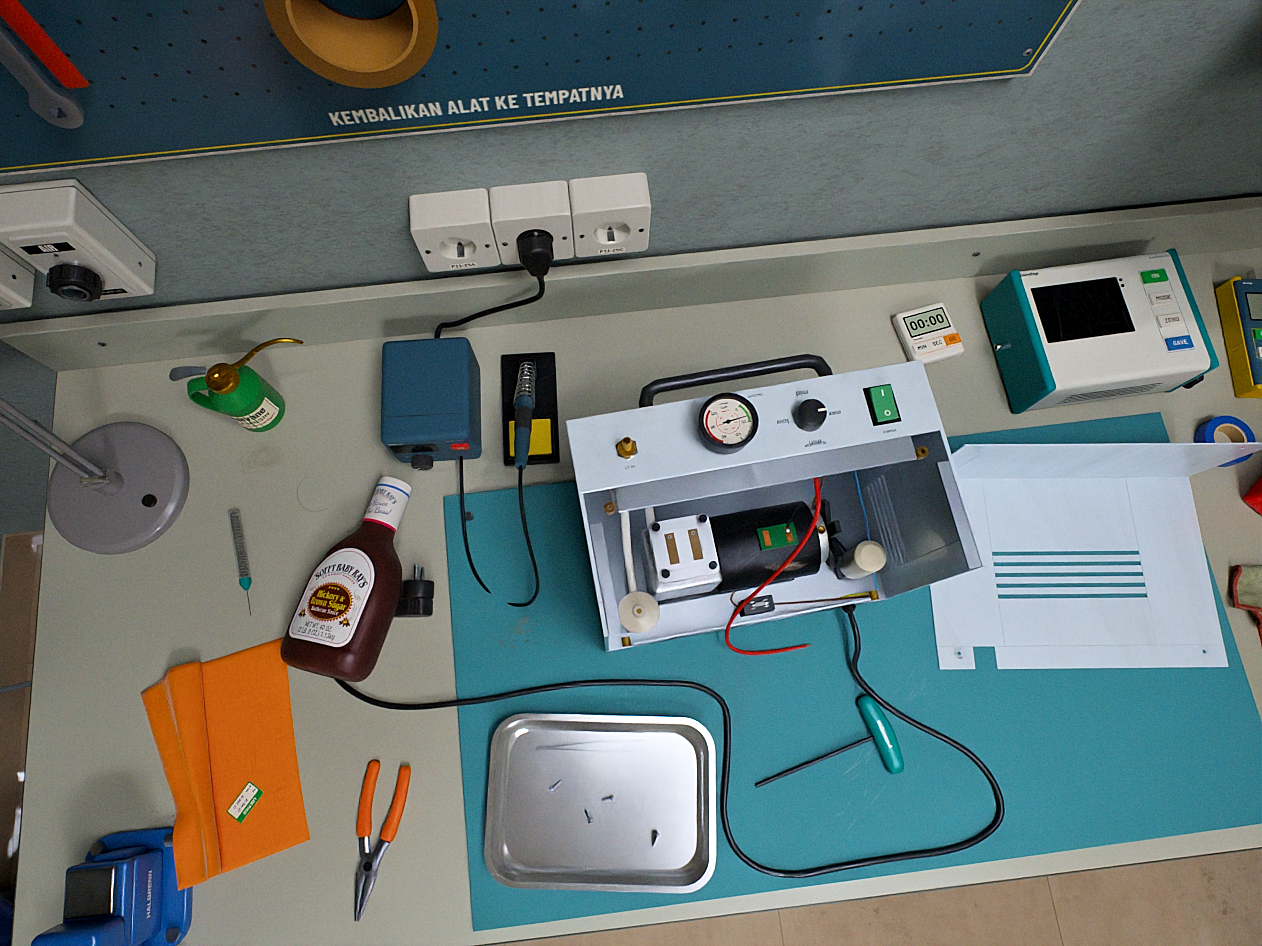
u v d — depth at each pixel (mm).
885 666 872
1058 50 670
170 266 831
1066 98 731
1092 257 988
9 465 1339
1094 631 880
